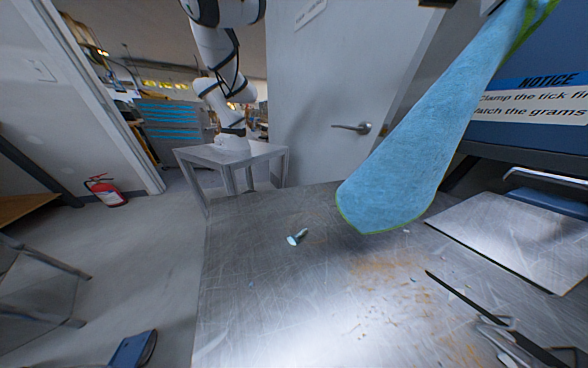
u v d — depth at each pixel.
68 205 1.239
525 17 0.083
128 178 1.281
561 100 0.254
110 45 4.510
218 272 0.181
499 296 0.173
